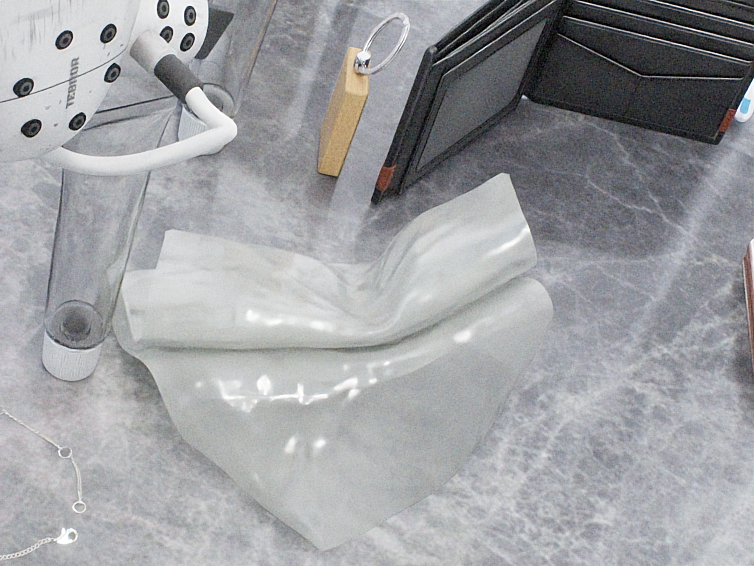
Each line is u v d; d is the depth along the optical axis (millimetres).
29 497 638
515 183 806
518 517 681
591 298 768
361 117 812
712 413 739
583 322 757
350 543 656
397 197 782
